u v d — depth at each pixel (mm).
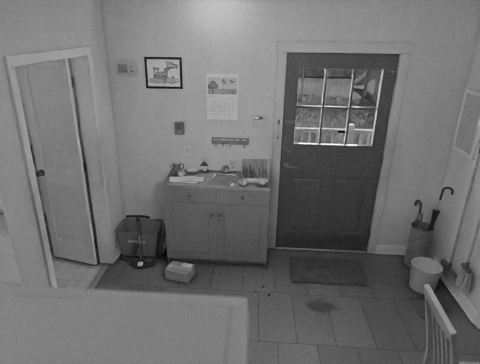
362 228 4102
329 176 3910
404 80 3488
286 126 3748
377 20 3334
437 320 1907
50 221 3894
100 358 346
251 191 3577
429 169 3800
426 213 3978
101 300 419
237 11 3389
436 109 3579
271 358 2851
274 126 3737
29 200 2462
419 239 3777
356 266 3934
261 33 3443
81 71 3242
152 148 3933
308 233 4172
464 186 3451
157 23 3476
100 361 343
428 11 3278
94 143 3478
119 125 3866
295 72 3552
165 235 3871
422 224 3906
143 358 347
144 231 4279
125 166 4031
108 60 3632
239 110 3719
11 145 2260
